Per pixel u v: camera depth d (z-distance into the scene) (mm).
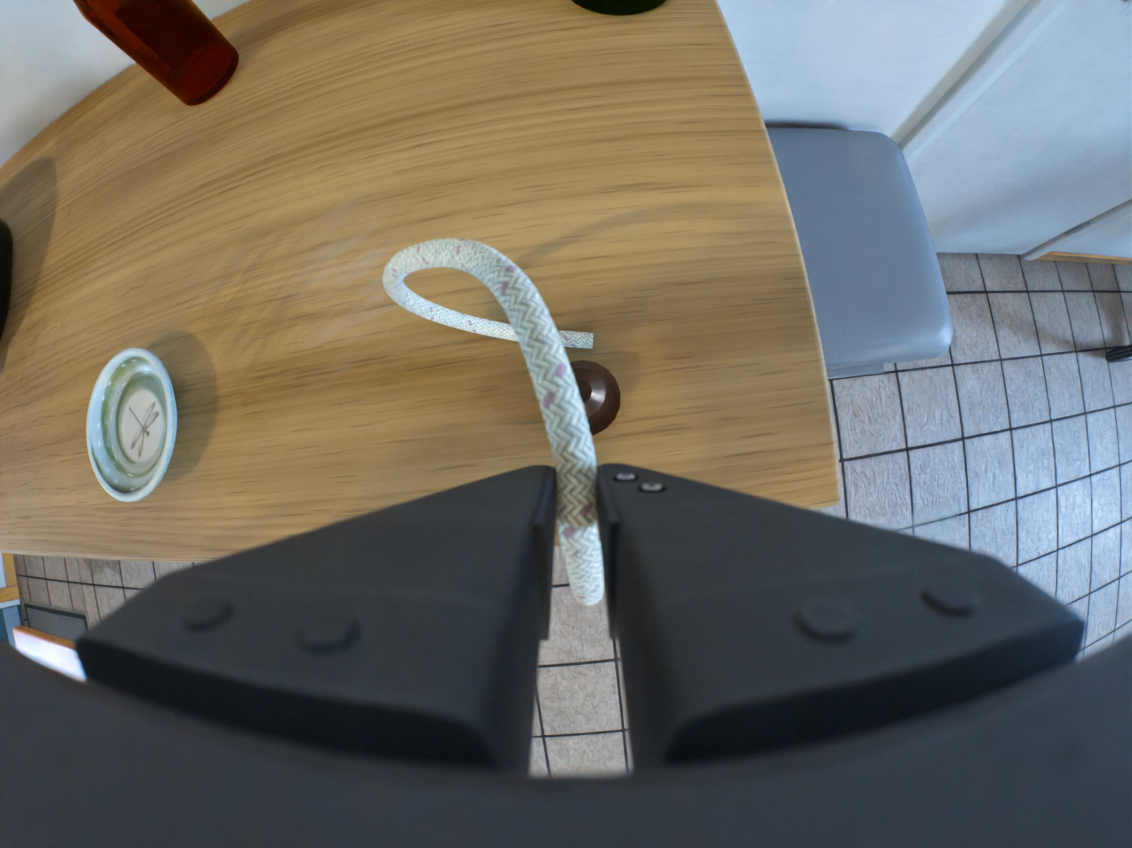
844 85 482
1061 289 1062
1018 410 1056
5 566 1200
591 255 238
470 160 246
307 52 262
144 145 269
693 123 240
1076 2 233
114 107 279
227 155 260
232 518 242
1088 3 225
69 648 219
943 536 1055
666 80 242
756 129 237
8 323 273
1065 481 1028
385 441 239
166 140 267
